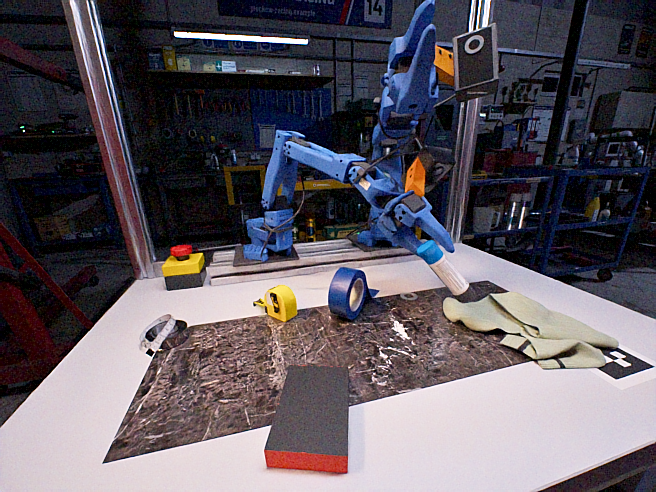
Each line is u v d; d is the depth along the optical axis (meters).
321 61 3.795
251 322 0.441
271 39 3.191
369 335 0.400
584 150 5.448
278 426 0.243
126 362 0.360
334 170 0.412
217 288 0.565
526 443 0.243
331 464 0.222
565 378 0.312
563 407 0.276
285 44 3.624
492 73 0.309
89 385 0.323
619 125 5.042
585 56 4.796
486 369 0.328
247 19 3.434
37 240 3.389
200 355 0.368
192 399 0.299
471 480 0.217
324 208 4.108
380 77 4.049
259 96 3.722
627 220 2.027
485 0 0.614
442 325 0.417
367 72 3.988
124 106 3.396
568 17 4.484
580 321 0.416
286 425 0.244
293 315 0.447
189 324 0.442
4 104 3.101
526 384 0.306
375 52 3.930
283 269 0.608
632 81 5.227
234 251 0.663
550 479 0.214
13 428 0.269
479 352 0.357
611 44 4.851
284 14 3.503
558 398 0.286
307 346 0.380
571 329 0.371
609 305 0.456
